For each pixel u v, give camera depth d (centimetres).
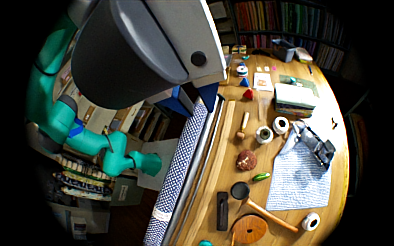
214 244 22.7
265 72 58.5
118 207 131.3
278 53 57.1
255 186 32.3
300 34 81.7
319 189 16.9
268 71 57.9
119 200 93.2
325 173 18.4
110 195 88.1
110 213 126.0
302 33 78.5
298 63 50.2
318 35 58.4
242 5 91.3
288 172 28.8
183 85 237.4
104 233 90.4
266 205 26.0
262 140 37.2
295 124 35.7
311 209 14.4
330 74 90.4
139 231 93.7
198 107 48.4
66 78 46.5
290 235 12.5
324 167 18.7
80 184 54.4
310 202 16.5
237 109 53.6
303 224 11.9
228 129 49.4
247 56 74.3
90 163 88.0
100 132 107.8
